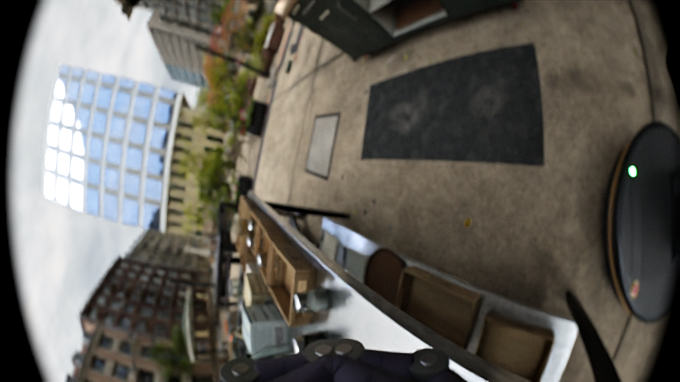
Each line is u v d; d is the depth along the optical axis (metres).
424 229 1.190
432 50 1.267
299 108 3.137
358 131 1.841
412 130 1.351
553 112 0.621
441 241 1.086
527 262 0.679
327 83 2.474
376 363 0.073
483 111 0.949
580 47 0.447
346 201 1.851
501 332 0.544
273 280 0.576
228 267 1.489
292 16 1.328
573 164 0.531
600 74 0.366
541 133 0.676
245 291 0.702
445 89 1.162
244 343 0.750
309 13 1.281
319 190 2.267
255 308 0.587
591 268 0.396
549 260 0.589
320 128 2.441
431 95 1.247
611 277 0.264
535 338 0.428
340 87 2.203
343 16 1.265
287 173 3.159
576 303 0.353
